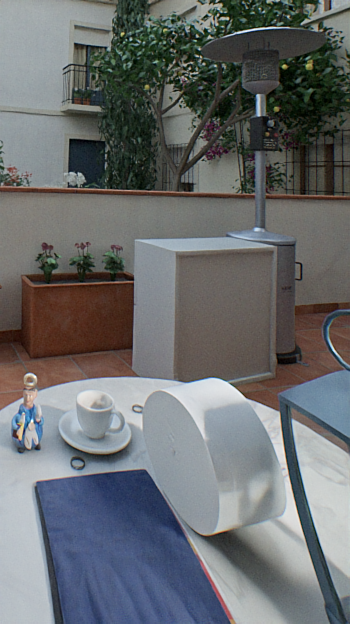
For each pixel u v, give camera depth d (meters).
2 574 0.439
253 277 2.335
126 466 0.574
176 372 2.080
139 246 2.390
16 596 0.426
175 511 0.513
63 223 2.869
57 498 0.510
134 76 6.347
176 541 0.477
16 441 0.597
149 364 2.246
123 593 0.431
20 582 0.434
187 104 6.823
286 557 0.501
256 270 2.346
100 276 2.893
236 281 2.284
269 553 0.498
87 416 0.613
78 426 0.648
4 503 0.505
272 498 0.485
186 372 2.126
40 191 2.802
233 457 0.475
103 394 0.660
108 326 2.642
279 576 0.483
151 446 0.559
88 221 2.928
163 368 2.140
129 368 2.409
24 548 0.458
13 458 0.581
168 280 2.149
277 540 0.512
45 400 0.738
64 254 2.860
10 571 0.441
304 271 3.516
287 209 3.490
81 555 0.451
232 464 0.472
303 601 0.474
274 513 0.492
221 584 0.461
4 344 2.678
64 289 2.557
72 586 0.430
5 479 0.541
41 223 2.820
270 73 2.946
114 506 0.504
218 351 2.214
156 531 0.483
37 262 2.797
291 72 5.809
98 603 0.422
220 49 3.117
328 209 3.638
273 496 0.486
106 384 0.803
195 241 2.474
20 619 0.415
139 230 3.049
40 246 2.809
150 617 0.422
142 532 0.479
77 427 0.645
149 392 0.777
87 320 2.599
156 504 0.513
